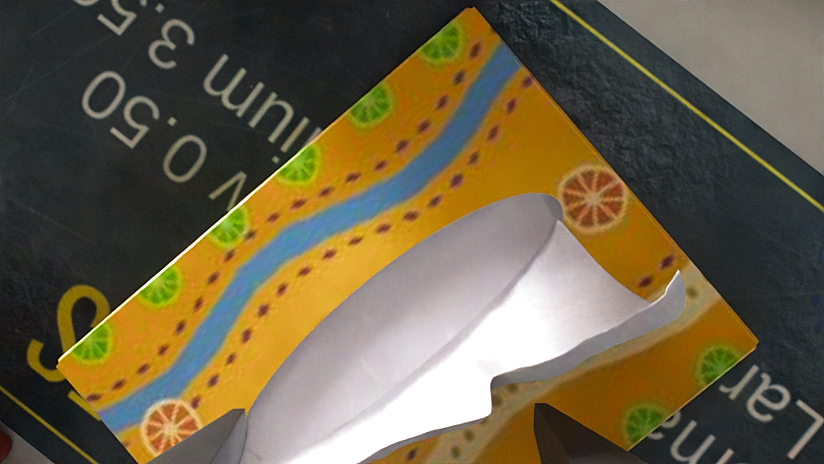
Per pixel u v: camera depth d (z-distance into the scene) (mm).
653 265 154
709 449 177
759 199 175
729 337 154
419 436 103
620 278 155
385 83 155
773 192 174
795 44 173
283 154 179
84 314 183
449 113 155
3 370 184
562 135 154
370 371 161
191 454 106
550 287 149
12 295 184
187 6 179
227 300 159
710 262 176
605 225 154
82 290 183
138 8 180
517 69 154
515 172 155
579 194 154
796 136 174
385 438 120
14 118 182
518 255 159
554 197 155
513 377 104
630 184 176
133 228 182
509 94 154
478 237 159
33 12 181
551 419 121
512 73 154
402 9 177
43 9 181
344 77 178
